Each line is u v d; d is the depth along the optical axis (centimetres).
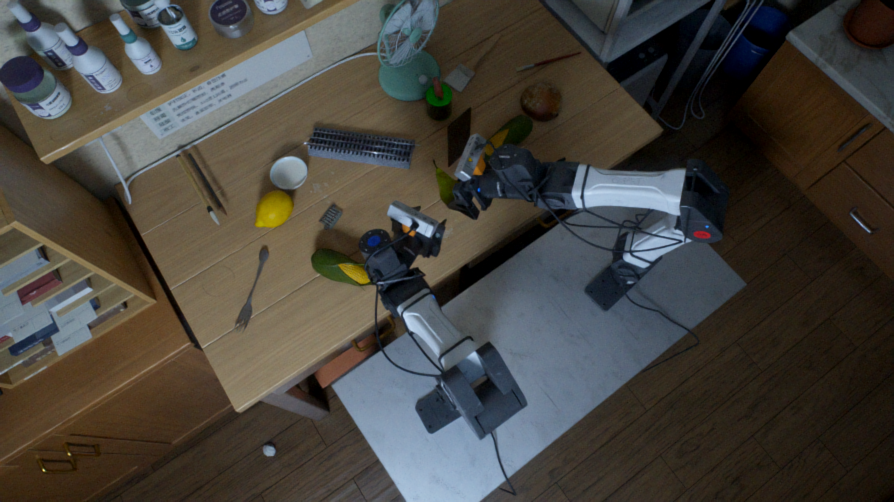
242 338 124.6
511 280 132.3
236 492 182.7
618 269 120.6
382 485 183.2
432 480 117.0
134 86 99.1
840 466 184.5
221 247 132.3
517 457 118.5
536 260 134.0
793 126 200.8
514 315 129.3
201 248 132.3
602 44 153.9
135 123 127.9
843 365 196.0
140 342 127.5
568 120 144.2
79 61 91.9
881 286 206.1
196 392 155.5
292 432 189.2
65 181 121.5
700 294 130.8
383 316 127.6
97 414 128.8
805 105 192.1
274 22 104.0
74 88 99.0
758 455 185.8
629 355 125.9
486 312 129.6
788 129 203.3
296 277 129.6
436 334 89.2
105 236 124.2
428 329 90.8
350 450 187.1
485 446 119.3
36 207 98.7
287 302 127.5
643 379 194.7
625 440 187.7
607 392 123.1
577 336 127.5
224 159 140.7
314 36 139.0
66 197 116.0
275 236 133.2
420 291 97.6
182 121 135.0
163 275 129.9
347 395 123.2
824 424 189.1
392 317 137.6
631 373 124.5
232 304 127.4
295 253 131.7
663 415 190.5
